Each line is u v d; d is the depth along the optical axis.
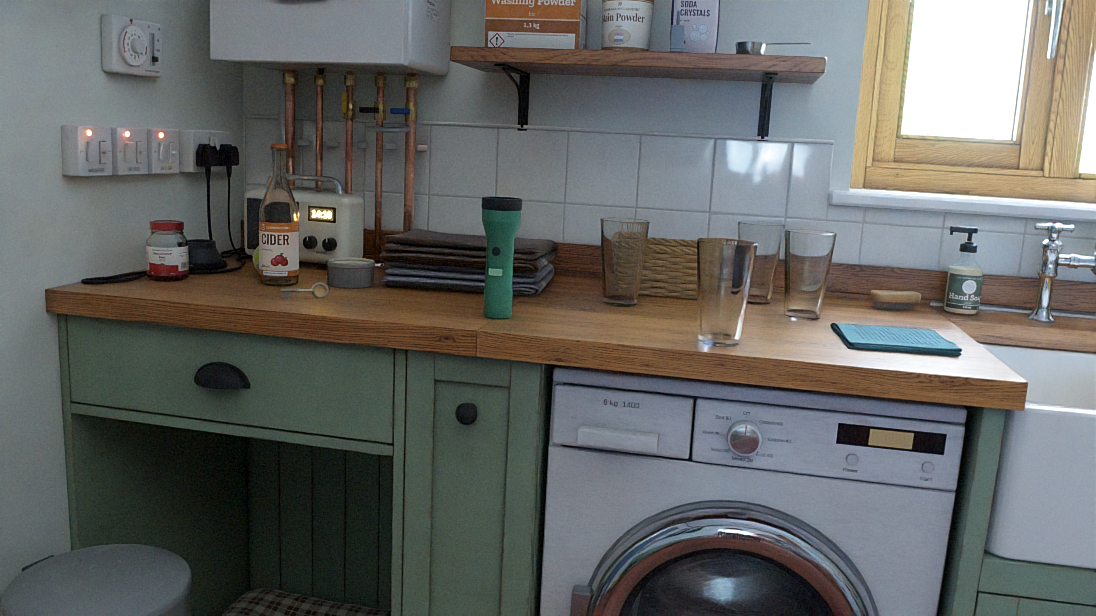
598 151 1.849
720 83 1.779
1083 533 1.188
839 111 1.738
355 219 1.809
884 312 1.632
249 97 2.007
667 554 1.310
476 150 1.905
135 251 1.686
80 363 1.497
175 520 1.855
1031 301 1.699
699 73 1.647
